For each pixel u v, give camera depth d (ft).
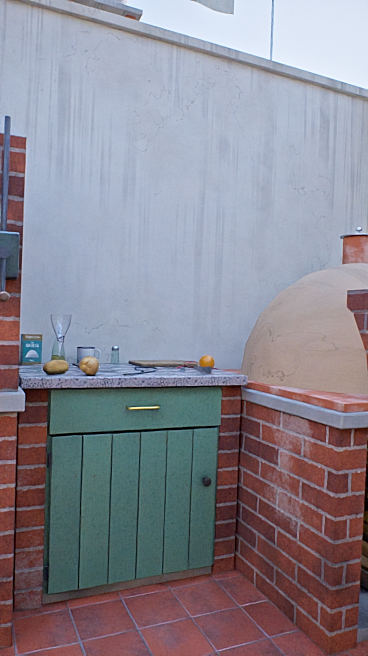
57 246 7.549
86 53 7.638
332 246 9.670
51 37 7.418
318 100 9.440
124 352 8.027
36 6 7.316
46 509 5.785
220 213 8.658
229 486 6.772
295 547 5.664
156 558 6.295
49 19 7.398
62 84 7.506
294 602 5.647
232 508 6.801
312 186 9.437
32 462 5.706
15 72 7.228
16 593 5.672
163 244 8.246
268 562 6.160
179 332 8.408
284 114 9.137
